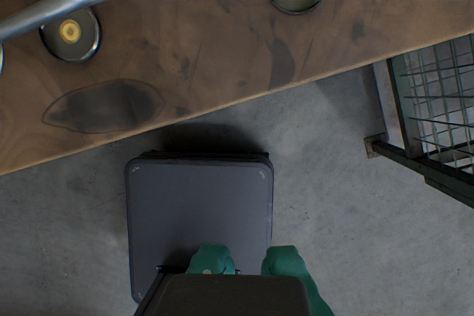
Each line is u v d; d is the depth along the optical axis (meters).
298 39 0.281
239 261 0.902
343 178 1.088
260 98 1.057
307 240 1.139
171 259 0.916
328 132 1.063
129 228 0.908
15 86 0.306
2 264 1.244
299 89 1.043
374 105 1.036
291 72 0.286
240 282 0.072
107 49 0.293
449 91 0.936
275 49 0.283
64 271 1.231
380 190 1.087
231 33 0.283
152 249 0.914
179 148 1.108
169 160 0.862
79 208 1.176
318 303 0.123
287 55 0.284
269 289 0.069
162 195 0.881
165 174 0.869
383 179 1.079
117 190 1.153
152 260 0.921
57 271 1.233
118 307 1.244
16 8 0.292
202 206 0.879
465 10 0.267
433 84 0.935
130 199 0.890
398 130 0.966
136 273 0.932
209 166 0.856
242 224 0.881
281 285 0.070
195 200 0.877
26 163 0.320
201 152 1.002
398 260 1.129
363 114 1.044
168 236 0.903
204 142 1.098
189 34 0.286
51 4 0.207
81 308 1.257
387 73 0.938
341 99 1.040
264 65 0.287
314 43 0.280
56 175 1.158
